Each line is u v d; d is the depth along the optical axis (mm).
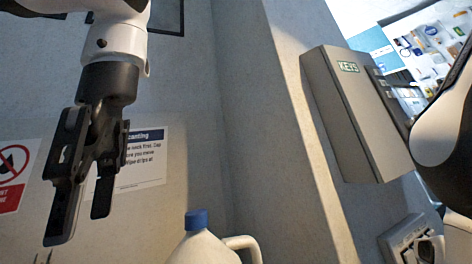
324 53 623
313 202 466
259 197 598
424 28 6105
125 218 523
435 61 5737
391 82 7922
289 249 491
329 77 594
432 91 5691
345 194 492
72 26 735
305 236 466
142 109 703
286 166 544
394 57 6580
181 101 785
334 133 550
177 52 892
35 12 263
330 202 461
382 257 451
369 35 7331
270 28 710
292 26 786
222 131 802
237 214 659
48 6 256
